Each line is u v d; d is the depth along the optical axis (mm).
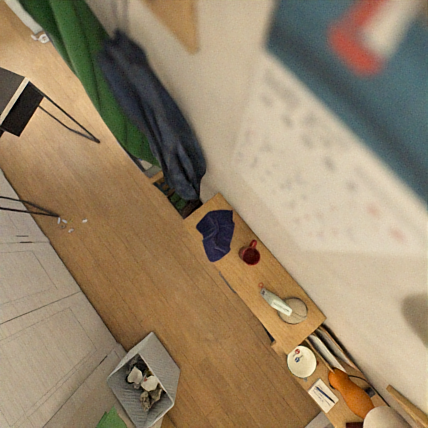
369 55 108
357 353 686
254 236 745
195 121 446
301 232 335
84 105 1975
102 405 1188
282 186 290
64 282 1592
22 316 1156
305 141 192
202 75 283
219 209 762
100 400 1198
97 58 263
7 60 2066
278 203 339
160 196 1822
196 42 233
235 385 1576
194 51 242
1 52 2082
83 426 1036
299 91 160
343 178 184
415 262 189
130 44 246
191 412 1550
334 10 108
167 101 356
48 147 1909
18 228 1575
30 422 884
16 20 2143
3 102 1119
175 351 1619
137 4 301
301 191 257
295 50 140
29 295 1280
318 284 511
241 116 271
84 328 1454
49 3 377
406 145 123
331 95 141
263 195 371
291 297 701
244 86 223
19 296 1220
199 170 765
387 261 222
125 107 338
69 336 1315
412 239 165
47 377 1054
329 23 114
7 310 1112
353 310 424
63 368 1150
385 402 843
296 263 551
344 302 438
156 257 1738
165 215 1795
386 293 269
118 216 1798
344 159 169
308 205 265
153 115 377
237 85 232
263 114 217
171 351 1620
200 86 311
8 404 865
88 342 1407
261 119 226
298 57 142
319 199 236
